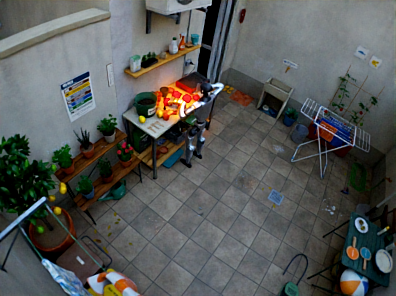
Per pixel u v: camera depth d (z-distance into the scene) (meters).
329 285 2.335
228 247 2.555
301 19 3.272
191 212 2.792
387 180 3.096
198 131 2.816
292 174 3.480
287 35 3.573
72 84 1.742
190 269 2.312
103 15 1.606
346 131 3.131
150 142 3.093
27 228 1.971
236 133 3.896
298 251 2.622
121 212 2.619
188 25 2.673
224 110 4.267
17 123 1.436
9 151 1.123
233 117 4.172
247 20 3.812
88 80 1.875
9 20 3.306
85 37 1.606
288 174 3.467
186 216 2.744
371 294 1.910
